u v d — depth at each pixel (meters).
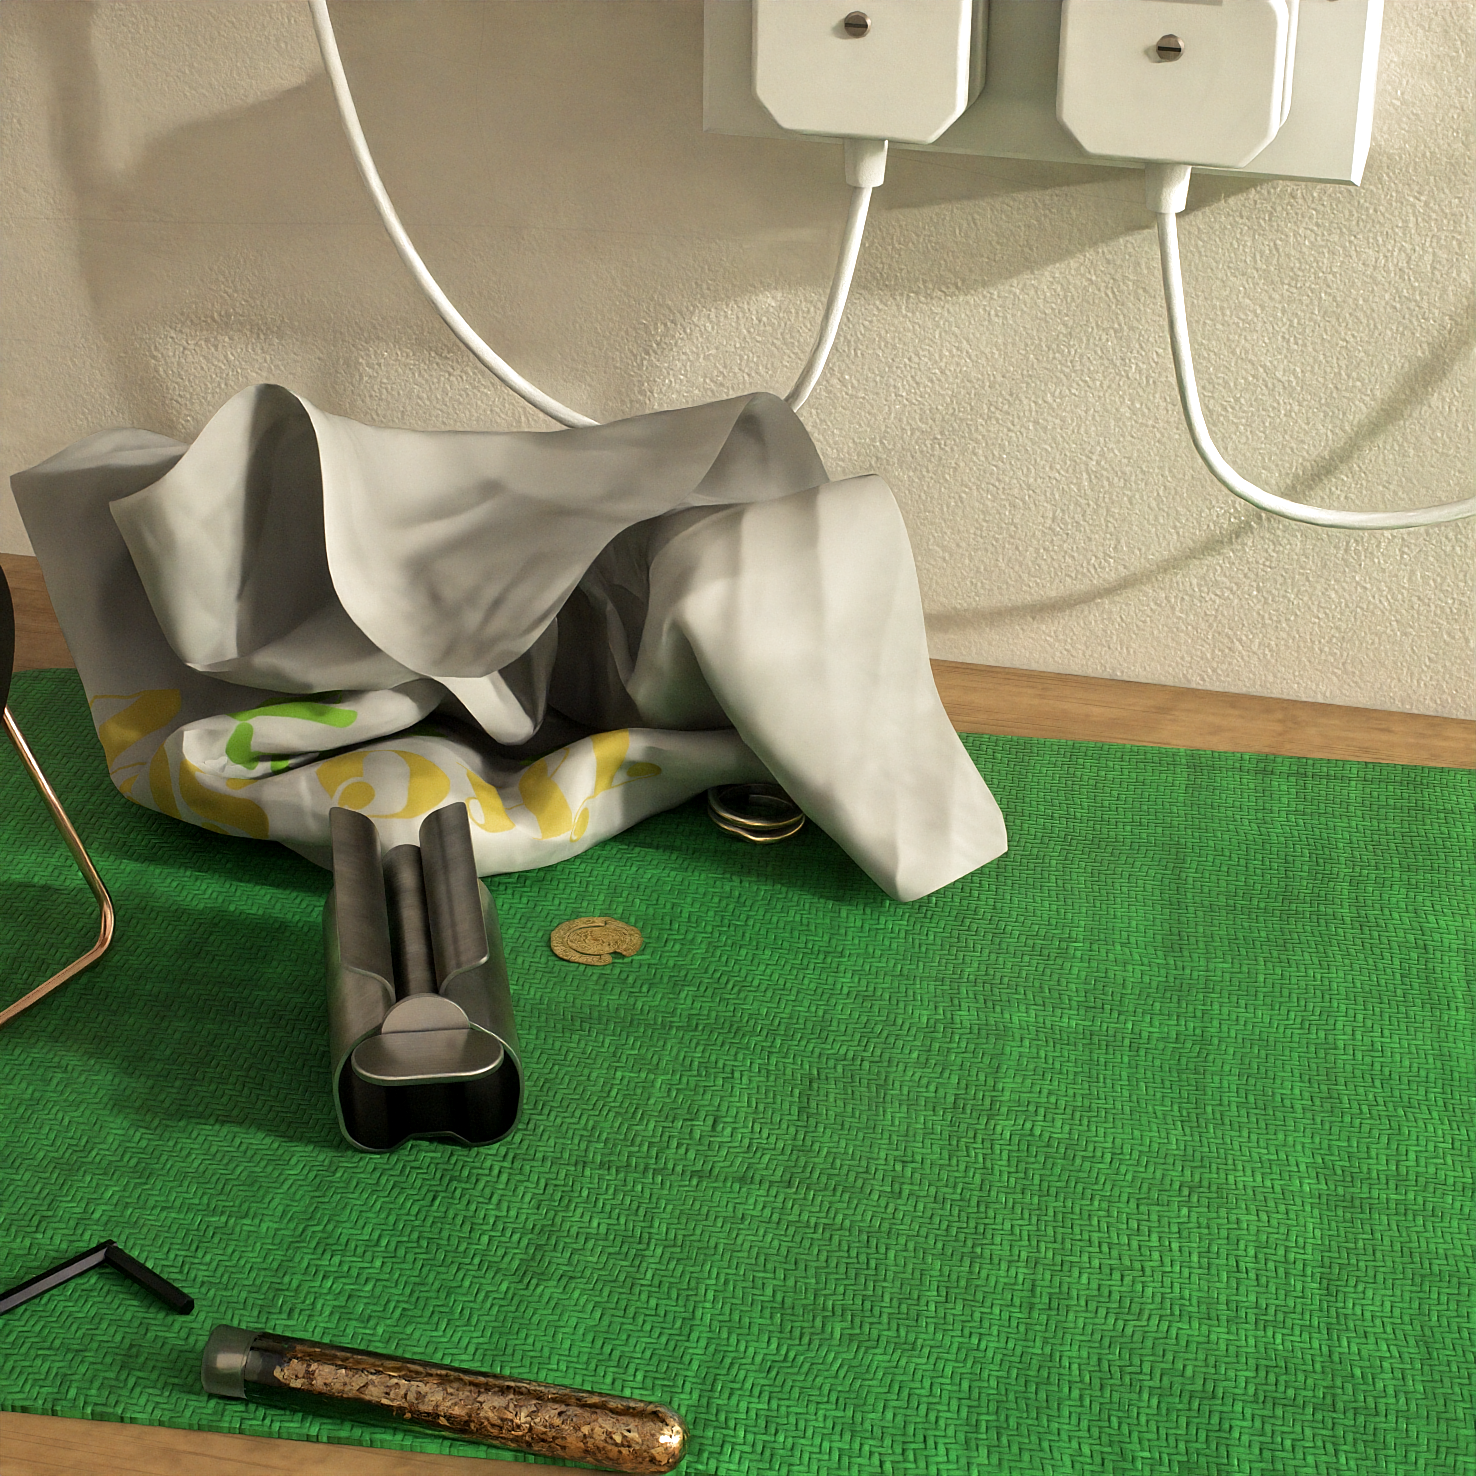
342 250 0.821
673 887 0.718
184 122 0.817
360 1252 0.597
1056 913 0.711
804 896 0.716
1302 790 0.763
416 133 0.803
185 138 0.818
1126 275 0.777
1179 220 0.768
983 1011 0.674
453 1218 0.607
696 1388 0.563
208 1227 0.603
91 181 0.829
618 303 0.810
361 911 0.627
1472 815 0.753
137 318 0.843
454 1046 0.608
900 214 0.784
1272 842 0.741
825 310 0.747
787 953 0.694
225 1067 0.651
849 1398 0.561
